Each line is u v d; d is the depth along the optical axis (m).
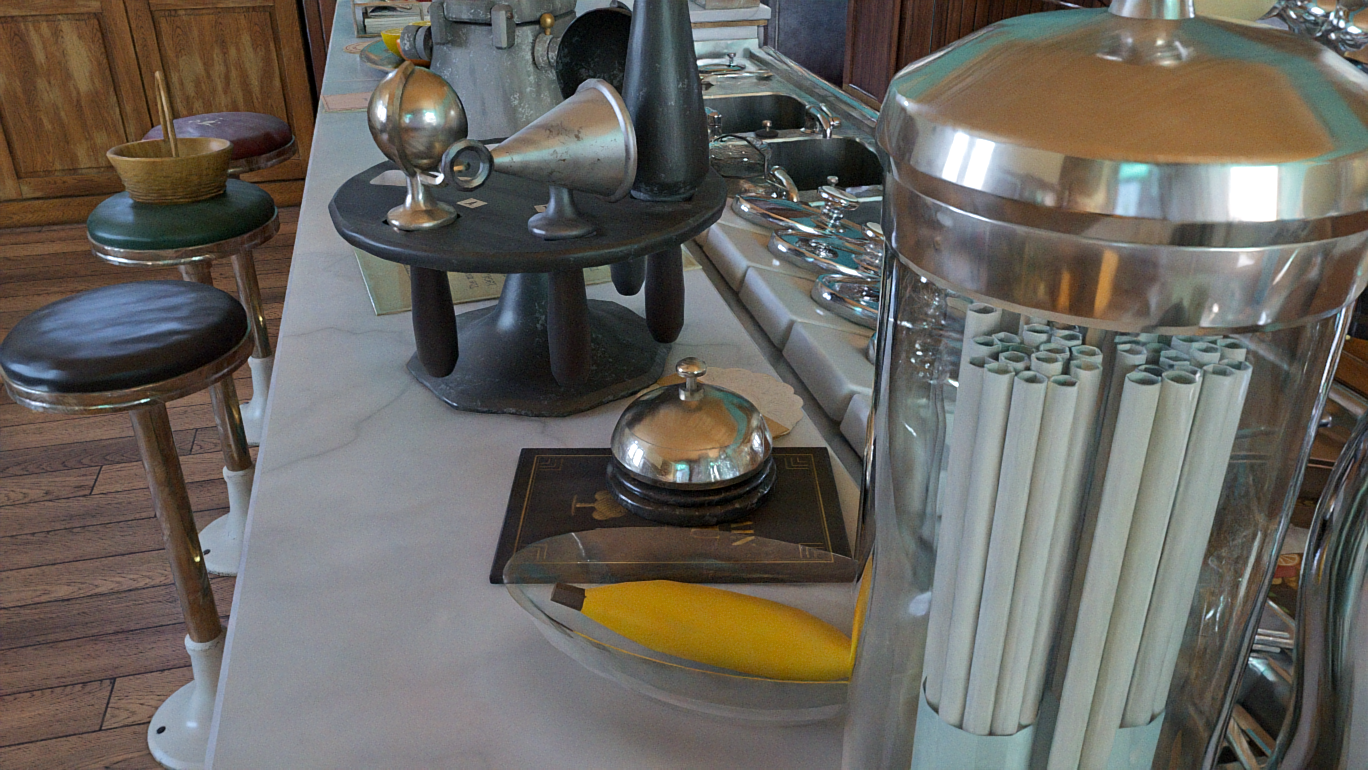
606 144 0.581
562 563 0.526
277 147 2.497
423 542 0.552
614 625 0.453
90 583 2.279
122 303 1.601
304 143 4.347
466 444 0.637
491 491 0.593
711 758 0.426
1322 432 1.135
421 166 0.608
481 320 0.736
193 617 1.802
